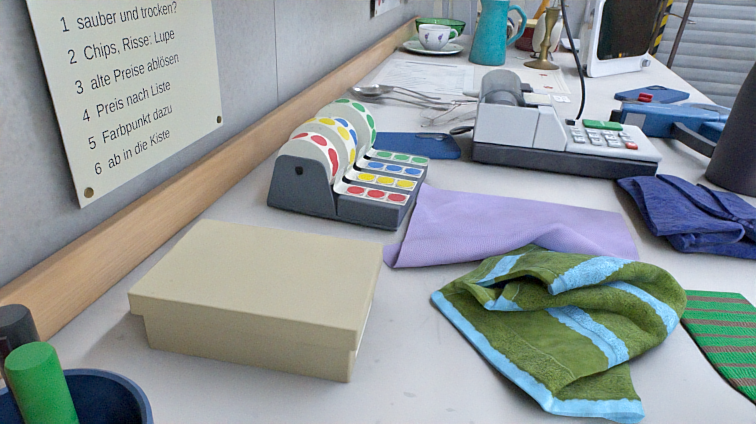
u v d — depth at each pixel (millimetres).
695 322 396
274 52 677
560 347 337
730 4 3069
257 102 652
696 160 730
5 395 194
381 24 1257
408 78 1088
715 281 456
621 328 353
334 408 309
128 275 418
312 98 783
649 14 1225
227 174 555
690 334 389
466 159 688
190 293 321
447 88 1027
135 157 420
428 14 2025
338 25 926
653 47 3185
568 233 461
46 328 343
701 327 391
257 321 309
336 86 894
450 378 336
